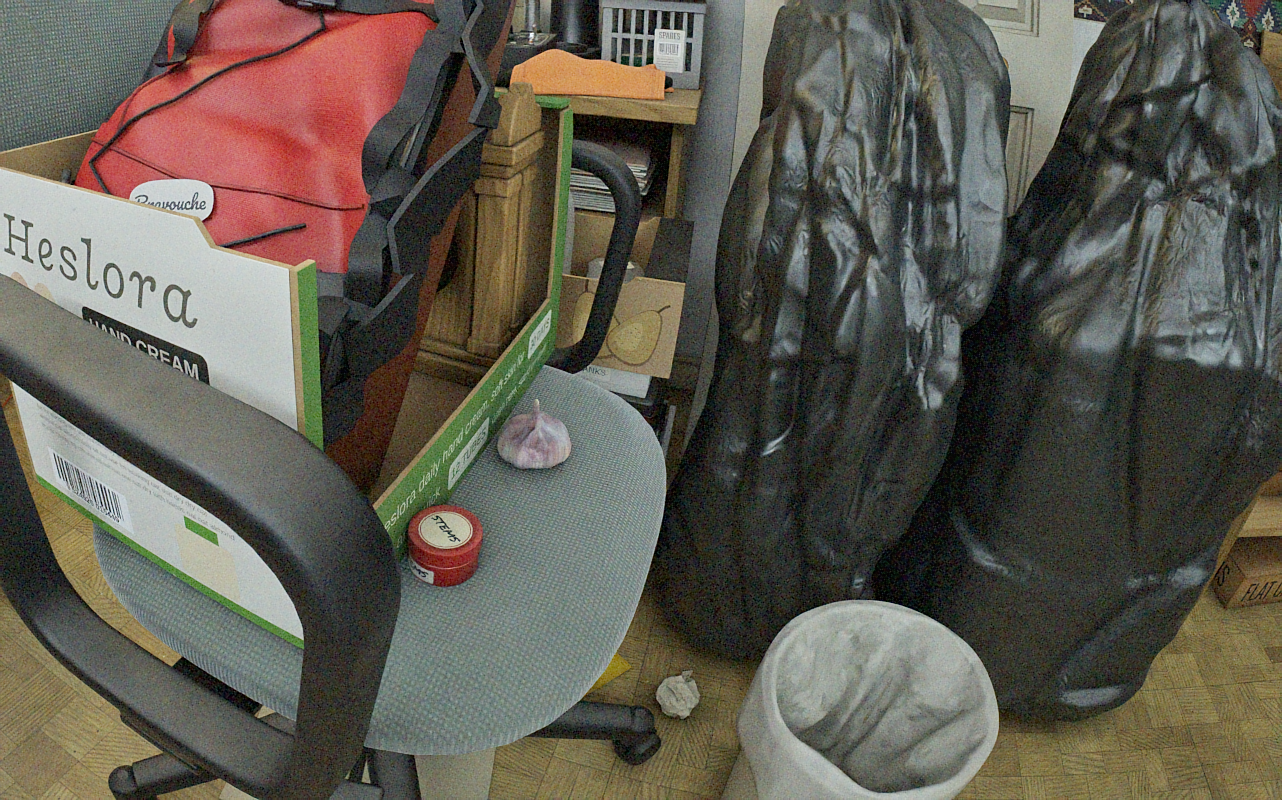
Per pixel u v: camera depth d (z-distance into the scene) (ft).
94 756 2.039
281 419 1.020
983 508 1.802
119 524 1.402
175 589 1.332
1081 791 1.122
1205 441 1.142
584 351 2.351
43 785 1.859
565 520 1.511
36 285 1.329
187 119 1.400
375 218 1.257
